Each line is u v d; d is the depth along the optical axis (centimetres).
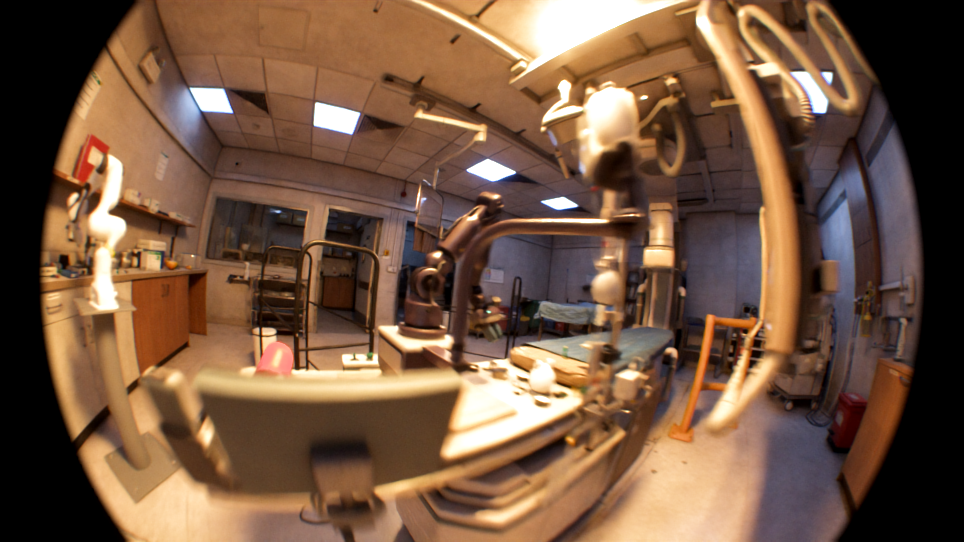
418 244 288.2
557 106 130.4
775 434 89.9
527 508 50.5
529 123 239.2
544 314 304.4
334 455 19.2
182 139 116.5
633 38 89.8
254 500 16.8
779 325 17.6
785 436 78.8
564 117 113.9
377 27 114.4
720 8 16.2
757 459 76.1
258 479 14.9
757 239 267.5
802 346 19.3
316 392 18.1
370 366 83.6
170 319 113.1
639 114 180.2
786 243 17.2
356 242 668.0
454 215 512.2
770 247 56.2
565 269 657.9
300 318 343.5
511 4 97.4
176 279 126.0
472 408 60.6
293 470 17.5
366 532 64.3
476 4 99.5
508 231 43.2
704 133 165.4
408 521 64.4
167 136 88.7
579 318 269.0
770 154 17.8
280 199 312.6
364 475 20.5
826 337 88.7
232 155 245.9
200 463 10.4
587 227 36.1
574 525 78.8
